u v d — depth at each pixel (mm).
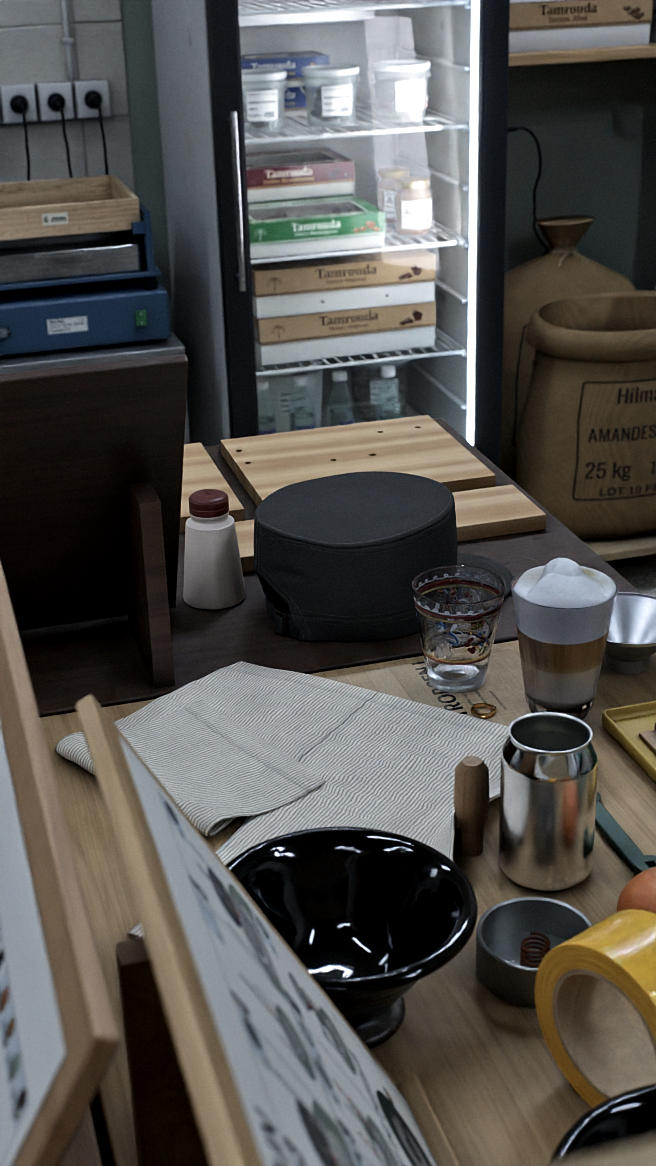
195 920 626
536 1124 879
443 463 1806
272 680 1356
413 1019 962
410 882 975
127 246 3121
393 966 956
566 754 1031
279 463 1821
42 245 3373
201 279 3295
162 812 711
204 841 778
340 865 993
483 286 3232
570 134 3849
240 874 963
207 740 1265
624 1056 899
